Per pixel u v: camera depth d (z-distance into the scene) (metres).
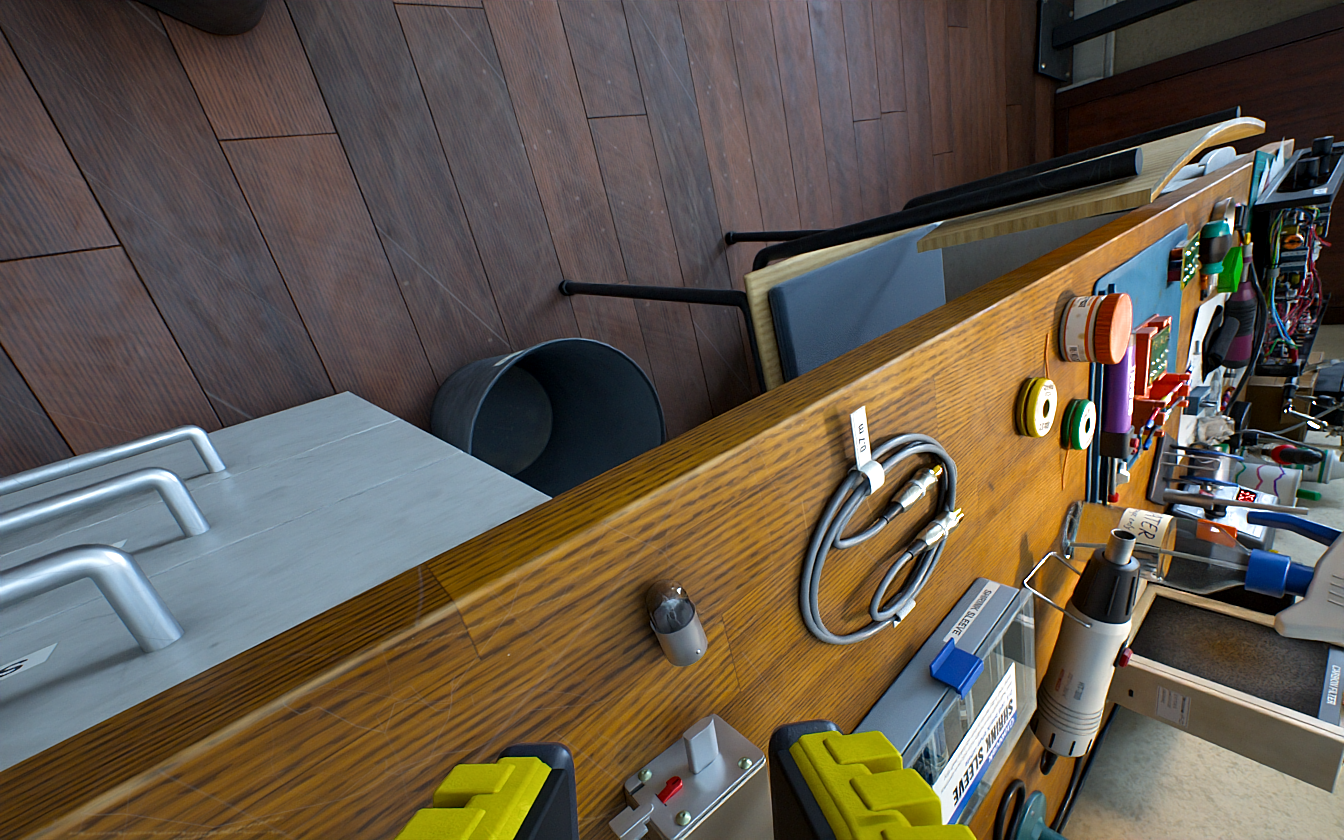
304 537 0.233
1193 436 0.791
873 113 1.387
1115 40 2.019
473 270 0.829
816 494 0.237
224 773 0.117
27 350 0.564
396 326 0.774
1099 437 0.468
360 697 0.132
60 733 0.139
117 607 0.163
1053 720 0.438
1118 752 0.675
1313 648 0.531
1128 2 1.754
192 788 0.114
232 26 0.599
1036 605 0.447
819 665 0.257
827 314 0.651
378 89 0.723
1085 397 0.454
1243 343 0.808
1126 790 0.634
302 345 0.709
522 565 0.156
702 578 0.200
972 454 0.331
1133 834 0.593
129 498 0.386
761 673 0.230
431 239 0.787
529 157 0.860
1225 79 1.718
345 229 0.721
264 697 0.124
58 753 0.122
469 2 0.777
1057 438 0.424
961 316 0.314
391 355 0.775
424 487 0.260
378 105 0.726
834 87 1.282
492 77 0.809
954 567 0.337
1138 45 1.979
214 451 0.403
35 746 0.136
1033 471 0.401
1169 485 0.692
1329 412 1.056
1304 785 0.600
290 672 0.131
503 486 0.237
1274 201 0.800
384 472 0.301
